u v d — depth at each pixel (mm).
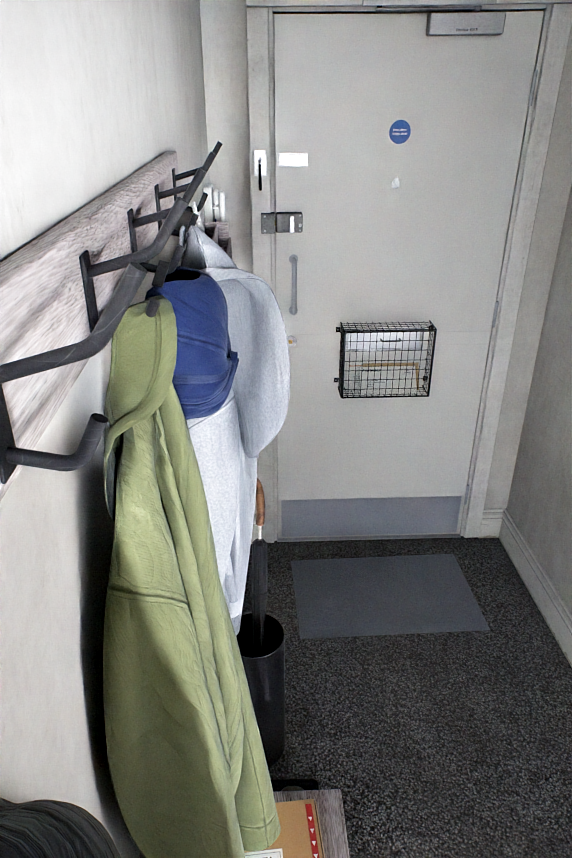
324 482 2765
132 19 838
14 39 420
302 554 2811
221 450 965
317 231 2271
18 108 423
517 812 1813
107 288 570
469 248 2320
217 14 1963
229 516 1022
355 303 2399
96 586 587
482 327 2462
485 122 2131
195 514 617
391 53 2029
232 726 737
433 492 2810
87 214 525
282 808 1176
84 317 492
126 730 553
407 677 2220
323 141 2137
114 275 599
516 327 2466
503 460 2744
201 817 654
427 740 2007
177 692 588
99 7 658
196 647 593
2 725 375
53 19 504
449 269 2353
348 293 2380
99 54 651
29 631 419
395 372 2502
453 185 2218
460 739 2011
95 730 577
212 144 2127
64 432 500
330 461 2717
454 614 2475
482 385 2589
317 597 2561
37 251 401
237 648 762
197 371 683
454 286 2383
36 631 432
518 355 2520
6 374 307
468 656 2302
